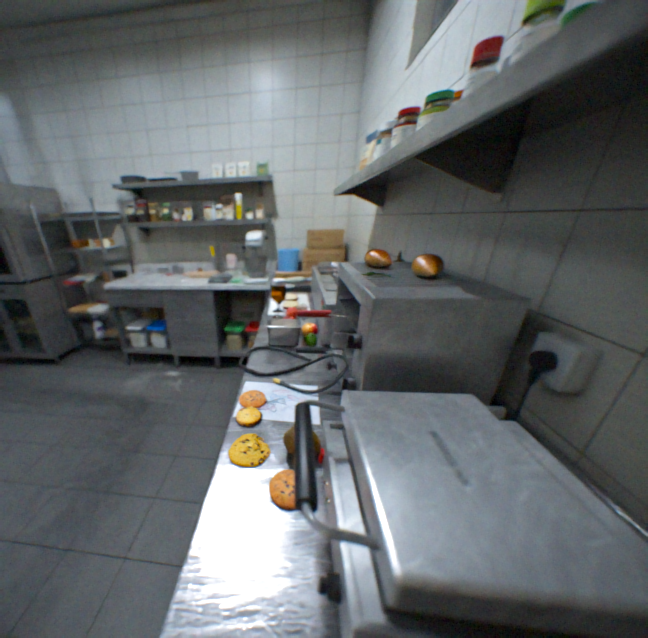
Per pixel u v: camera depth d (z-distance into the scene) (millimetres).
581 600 243
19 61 2514
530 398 602
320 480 598
